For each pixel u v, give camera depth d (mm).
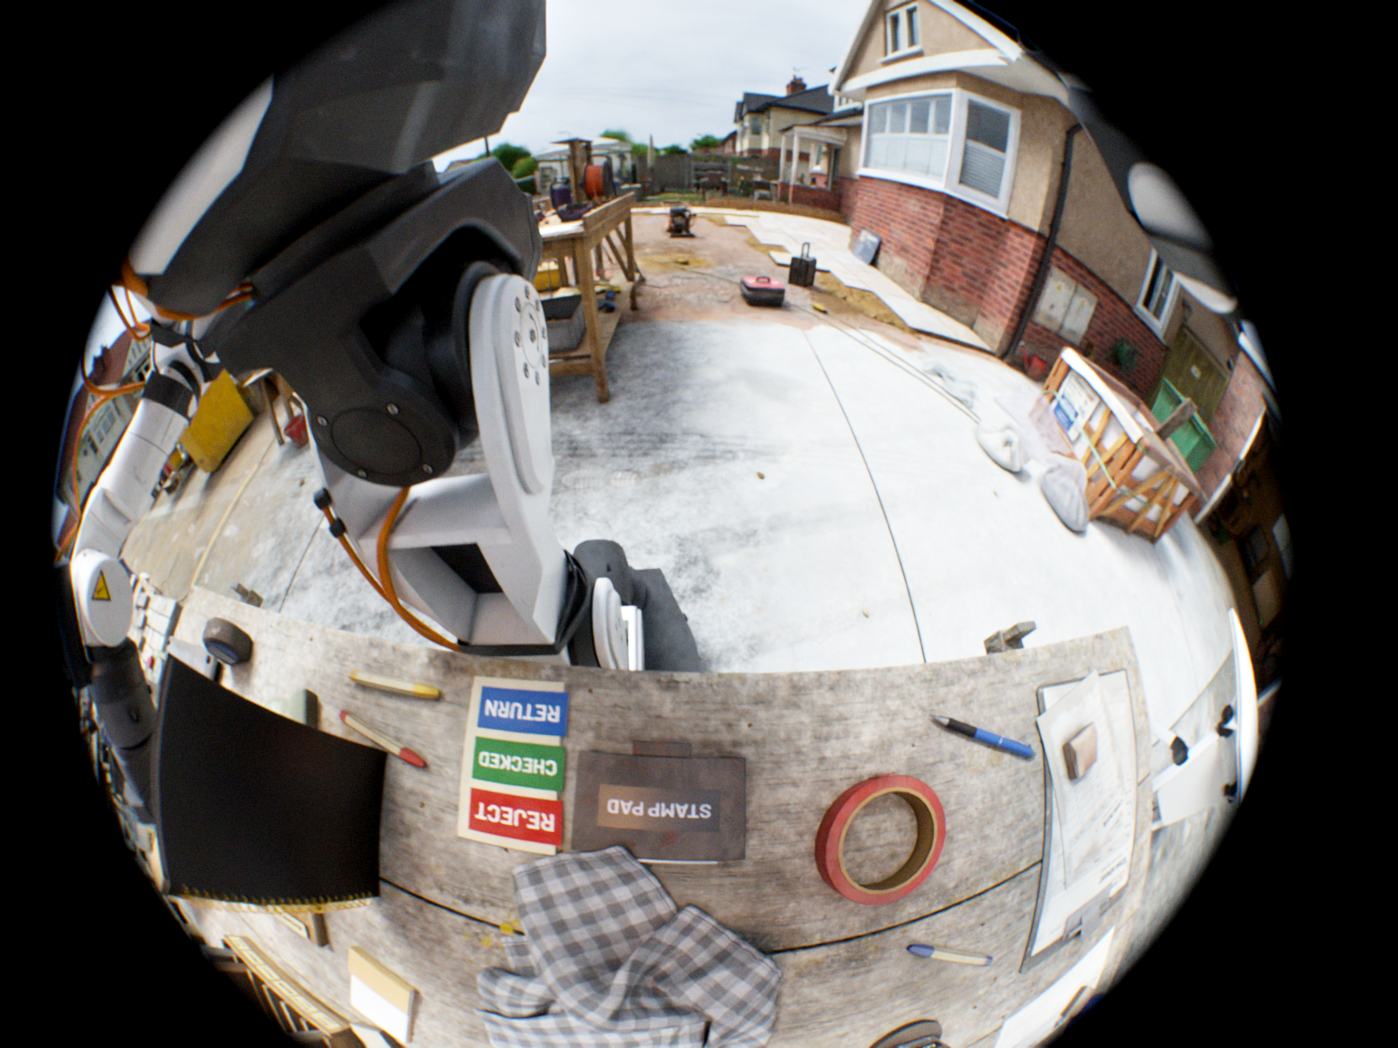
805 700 272
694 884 197
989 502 1416
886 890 162
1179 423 748
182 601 1103
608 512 1393
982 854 175
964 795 210
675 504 1408
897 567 1235
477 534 231
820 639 1101
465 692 276
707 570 1248
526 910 167
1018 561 1228
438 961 134
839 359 2083
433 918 160
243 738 101
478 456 1607
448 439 186
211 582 1207
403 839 197
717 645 1103
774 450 1574
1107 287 1302
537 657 391
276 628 296
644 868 196
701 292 2746
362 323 137
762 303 2536
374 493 248
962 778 219
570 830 219
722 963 140
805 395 1824
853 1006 114
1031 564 1216
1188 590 976
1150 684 761
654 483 1470
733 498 1421
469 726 257
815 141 5954
